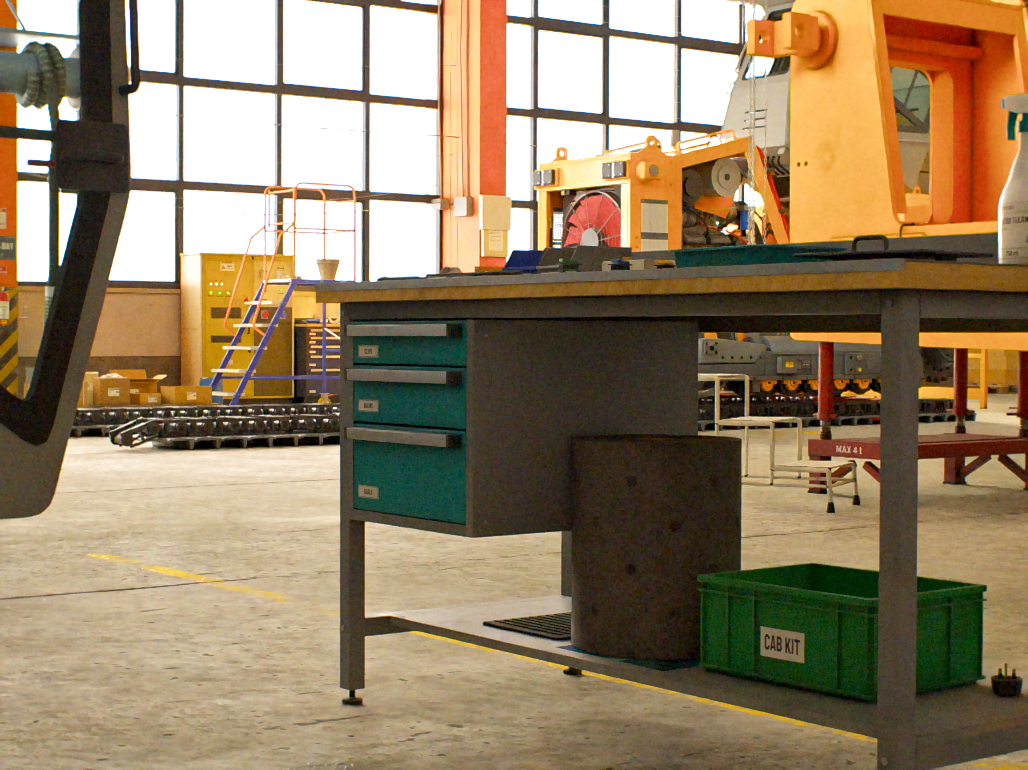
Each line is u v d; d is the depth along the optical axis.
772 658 3.124
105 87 3.191
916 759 2.653
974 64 9.719
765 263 2.869
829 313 2.725
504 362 3.497
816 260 2.919
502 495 3.501
